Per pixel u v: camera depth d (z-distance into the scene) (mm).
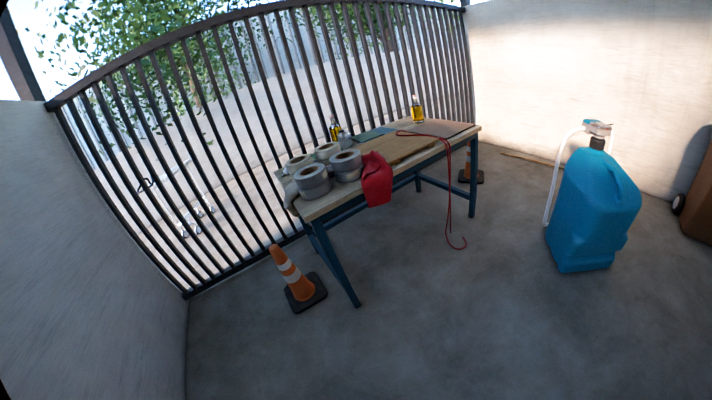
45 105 389
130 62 676
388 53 1617
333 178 978
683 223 618
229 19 906
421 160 983
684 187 697
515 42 1631
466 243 1371
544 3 1137
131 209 954
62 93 444
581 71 1221
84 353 324
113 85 654
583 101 1343
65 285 377
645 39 607
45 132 401
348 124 1697
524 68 1719
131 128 815
